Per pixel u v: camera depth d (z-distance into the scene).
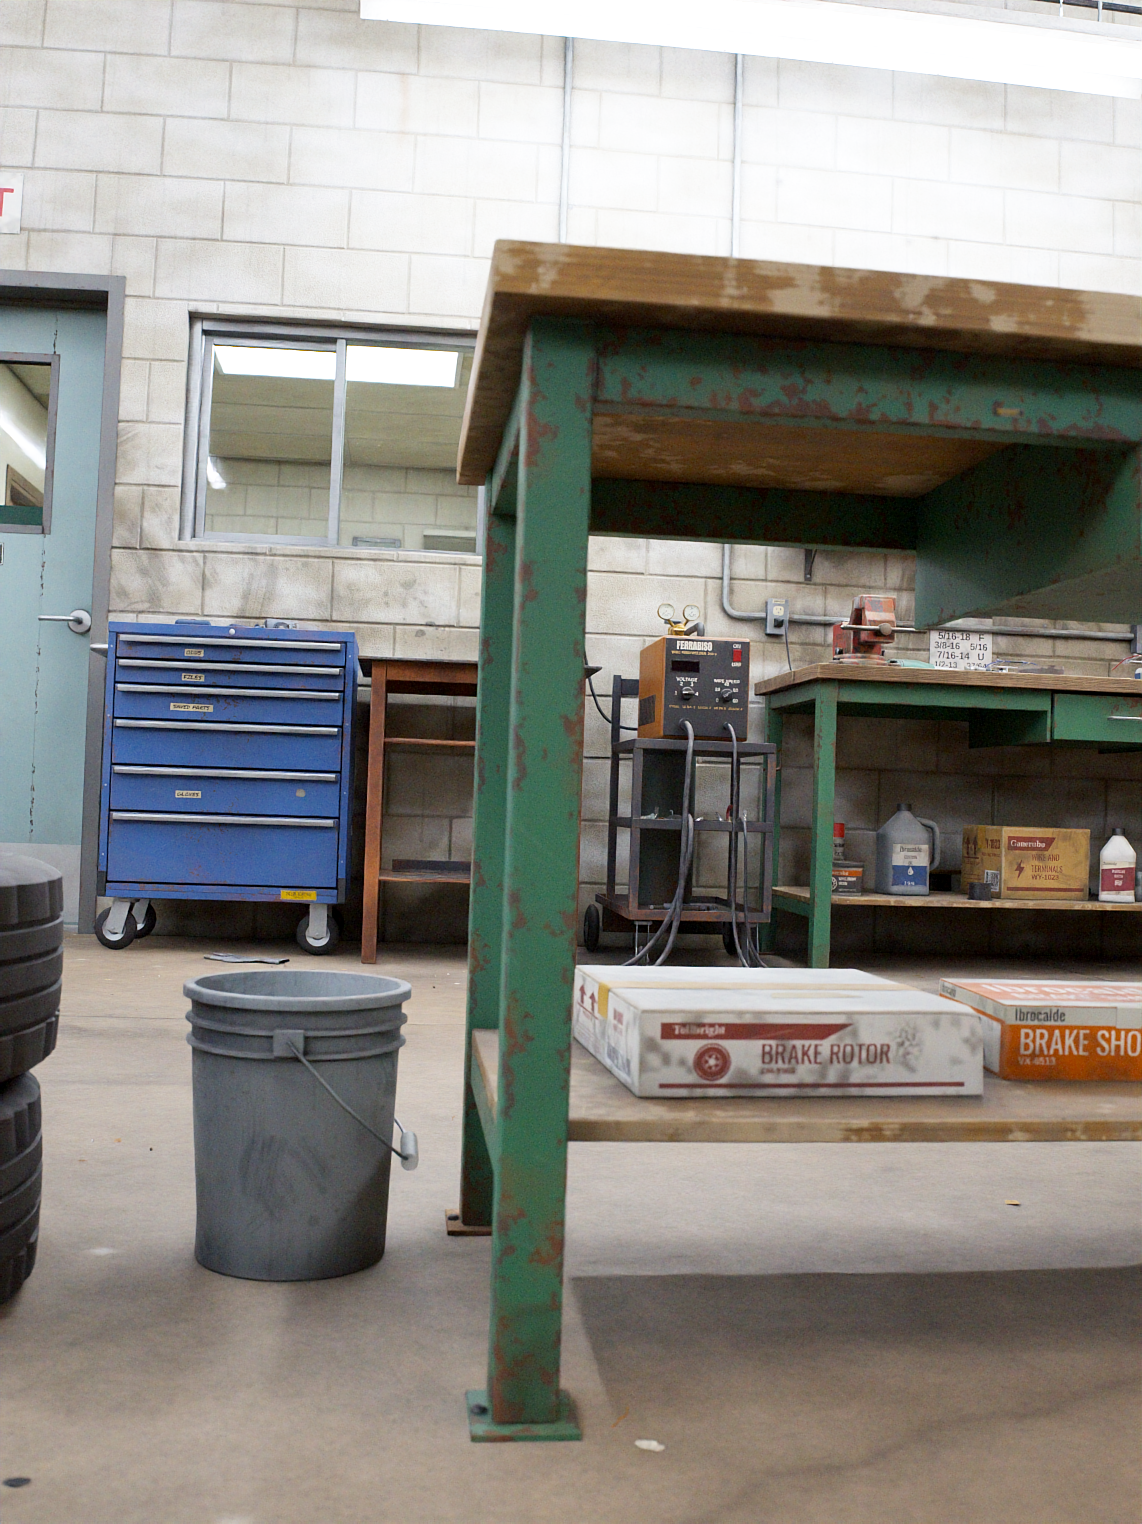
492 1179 1.506
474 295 4.592
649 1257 1.434
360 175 4.558
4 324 4.569
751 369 1.056
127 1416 1.014
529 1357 1.018
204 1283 1.306
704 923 4.454
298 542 4.615
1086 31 4.028
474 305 4.591
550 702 1.029
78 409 4.591
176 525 4.471
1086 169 4.844
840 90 4.748
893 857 4.293
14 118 4.435
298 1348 1.159
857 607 3.970
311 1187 1.323
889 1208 1.639
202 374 4.591
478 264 4.595
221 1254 1.335
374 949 3.916
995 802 4.761
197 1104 1.364
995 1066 1.322
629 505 1.547
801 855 4.678
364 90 4.565
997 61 4.245
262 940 4.424
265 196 4.521
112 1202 1.551
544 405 1.033
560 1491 0.929
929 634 4.744
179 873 3.964
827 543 1.571
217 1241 1.339
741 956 3.756
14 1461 0.934
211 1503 0.892
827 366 1.063
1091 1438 1.027
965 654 4.753
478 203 4.599
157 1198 1.575
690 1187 1.709
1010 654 4.778
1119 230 4.854
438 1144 1.882
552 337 1.035
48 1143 1.796
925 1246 1.495
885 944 4.706
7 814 4.541
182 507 4.531
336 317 4.540
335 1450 0.976
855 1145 1.951
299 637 4.013
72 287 4.442
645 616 4.635
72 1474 0.920
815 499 1.571
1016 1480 0.958
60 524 4.578
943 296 1.028
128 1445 0.968
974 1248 1.492
